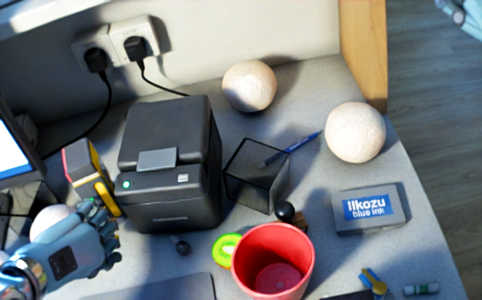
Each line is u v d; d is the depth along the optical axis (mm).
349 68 880
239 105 808
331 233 671
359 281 616
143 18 773
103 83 902
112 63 819
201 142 652
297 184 736
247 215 717
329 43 900
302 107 839
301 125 812
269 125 826
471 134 1634
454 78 1835
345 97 837
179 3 779
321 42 896
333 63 902
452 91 1789
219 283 655
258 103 801
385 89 757
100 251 572
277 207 632
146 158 646
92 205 600
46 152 899
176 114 696
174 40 846
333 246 657
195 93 917
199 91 918
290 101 854
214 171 702
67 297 682
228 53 891
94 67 792
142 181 634
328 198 709
